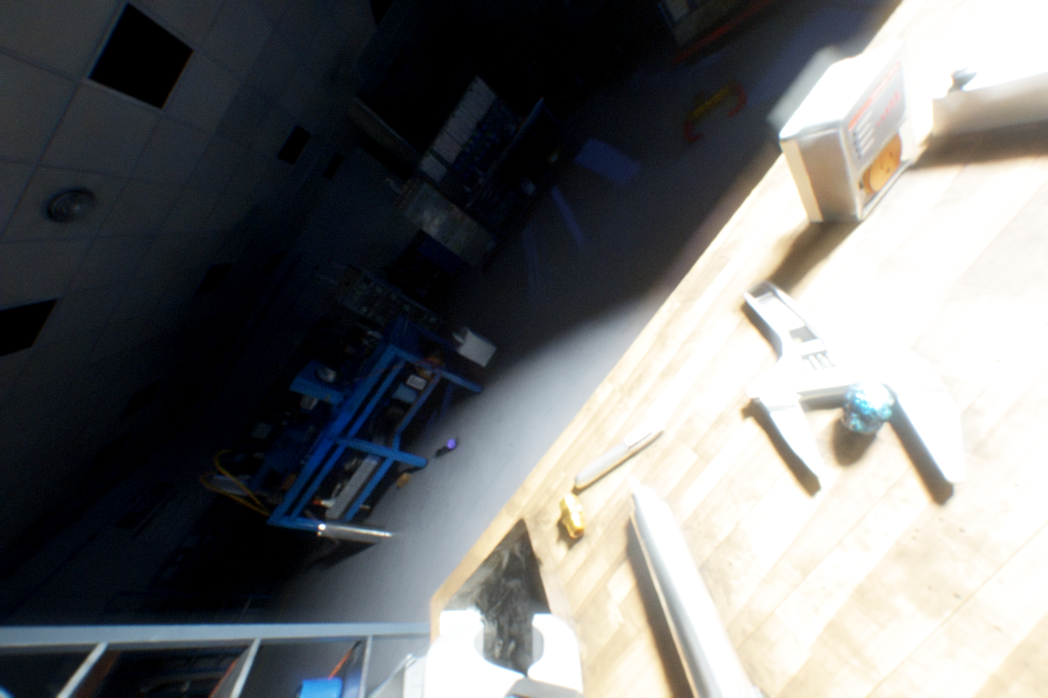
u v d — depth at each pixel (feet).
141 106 6.787
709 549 0.784
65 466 12.445
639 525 0.839
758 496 0.764
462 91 29.358
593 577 0.972
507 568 1.252
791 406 0.768
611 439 1.195
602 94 16.814
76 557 13.515
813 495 0.690
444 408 10.337
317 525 8.481
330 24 10.661
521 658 1.010
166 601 13.548
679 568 0.728
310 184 17.130
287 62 9.922
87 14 5.145
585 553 1.034
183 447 19.762
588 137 14.317
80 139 6.127
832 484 0.677
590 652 0.870
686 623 0.657
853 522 0.626
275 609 13.556
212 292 14.599
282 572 16.297
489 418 7.550
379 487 11.275
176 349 14.820
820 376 0.750
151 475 17.544
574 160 14.104
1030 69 0.677
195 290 13.149
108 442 14.375
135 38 5.921
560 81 22.760
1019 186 0.694
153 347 12.944
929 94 0.949
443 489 7.474
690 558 0.757
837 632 0.573
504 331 9.778
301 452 8.021
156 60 6.475
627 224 7.283
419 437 10.752
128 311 10.296
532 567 1.161
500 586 1.232
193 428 21.120
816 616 0.601
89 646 2.421
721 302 1.135
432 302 25.534
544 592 1.069
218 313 16.563
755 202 1.257
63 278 7.562
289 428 8.861
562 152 14.062
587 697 0.820
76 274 7.808
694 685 0.606
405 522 8.134
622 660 0.803
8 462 9.584
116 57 5.835
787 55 5.918
